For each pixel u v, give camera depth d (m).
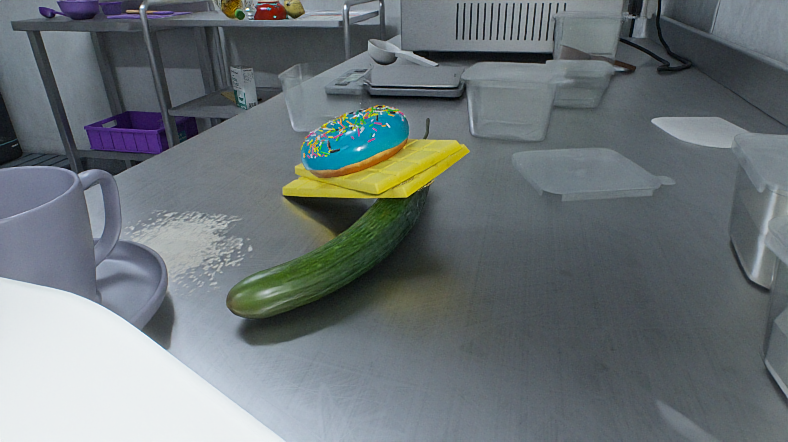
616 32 0.984
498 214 0.400
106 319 0.058
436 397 0.231
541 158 0.514
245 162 0.519
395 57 1.004
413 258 0.341
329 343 0.265
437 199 0.428
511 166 0.495
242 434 0.057
